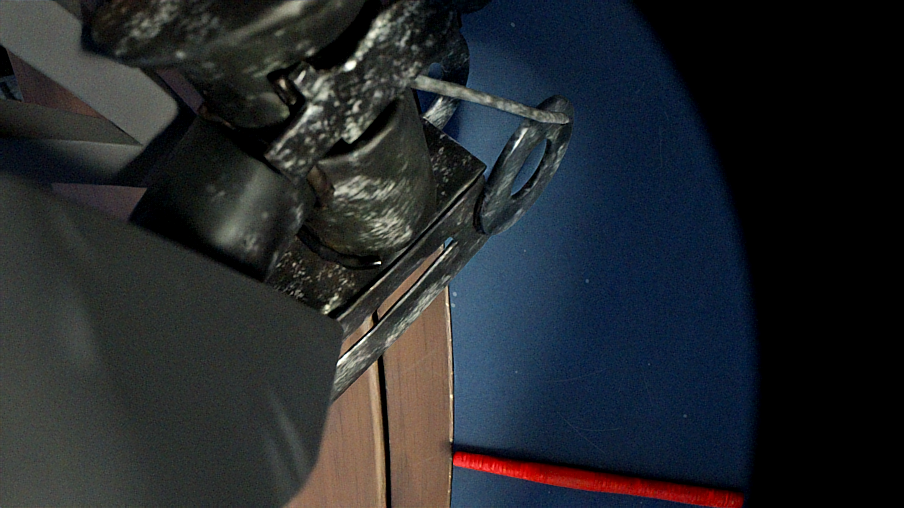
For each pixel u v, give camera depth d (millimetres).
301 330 57
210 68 58
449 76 113
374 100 64
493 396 171
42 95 259
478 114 130
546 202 127
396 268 101
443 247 163
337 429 235
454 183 95
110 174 96
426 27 57
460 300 166
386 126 69
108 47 59
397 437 212
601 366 134
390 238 95
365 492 239
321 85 59
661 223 99
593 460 147
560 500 163
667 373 114
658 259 104
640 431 128
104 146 90
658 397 119
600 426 141
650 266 108
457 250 111
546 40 101
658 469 125
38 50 70
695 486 112
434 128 98
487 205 97
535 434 163
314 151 67
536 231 134
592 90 98
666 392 116
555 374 149
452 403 187
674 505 122
